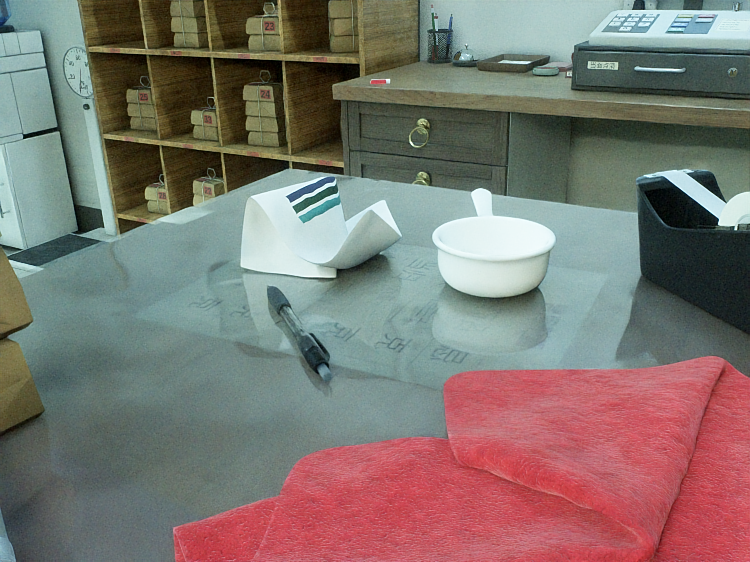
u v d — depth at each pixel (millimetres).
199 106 2890
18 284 390
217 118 2574
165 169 2794
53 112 3458
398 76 2110
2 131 3257
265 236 594
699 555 302
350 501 330
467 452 350
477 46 2387
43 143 3442
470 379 433
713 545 306
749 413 394
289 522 317
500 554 291
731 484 341
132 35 2915
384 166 2060
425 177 2003
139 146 3044
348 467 353
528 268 522
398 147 2016
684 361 435
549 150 2174
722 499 332
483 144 1899
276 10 2598
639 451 350
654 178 549
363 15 2153
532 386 424
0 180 3354
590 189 2368
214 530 313
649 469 334
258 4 2641
